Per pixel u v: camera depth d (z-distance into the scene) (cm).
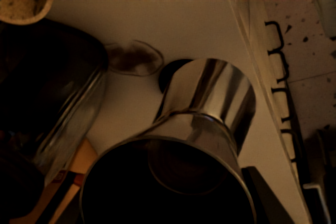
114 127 61.9
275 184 66.5
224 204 9.6
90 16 46.0
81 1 44.6
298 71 151.7
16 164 34.1
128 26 46.2
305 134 179.0
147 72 51.4
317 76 151.9
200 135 7.4
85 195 7.8
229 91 12.3
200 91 11.5
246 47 45.7
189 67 14.5
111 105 57.9
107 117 60.3
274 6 132.1
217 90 11.8
